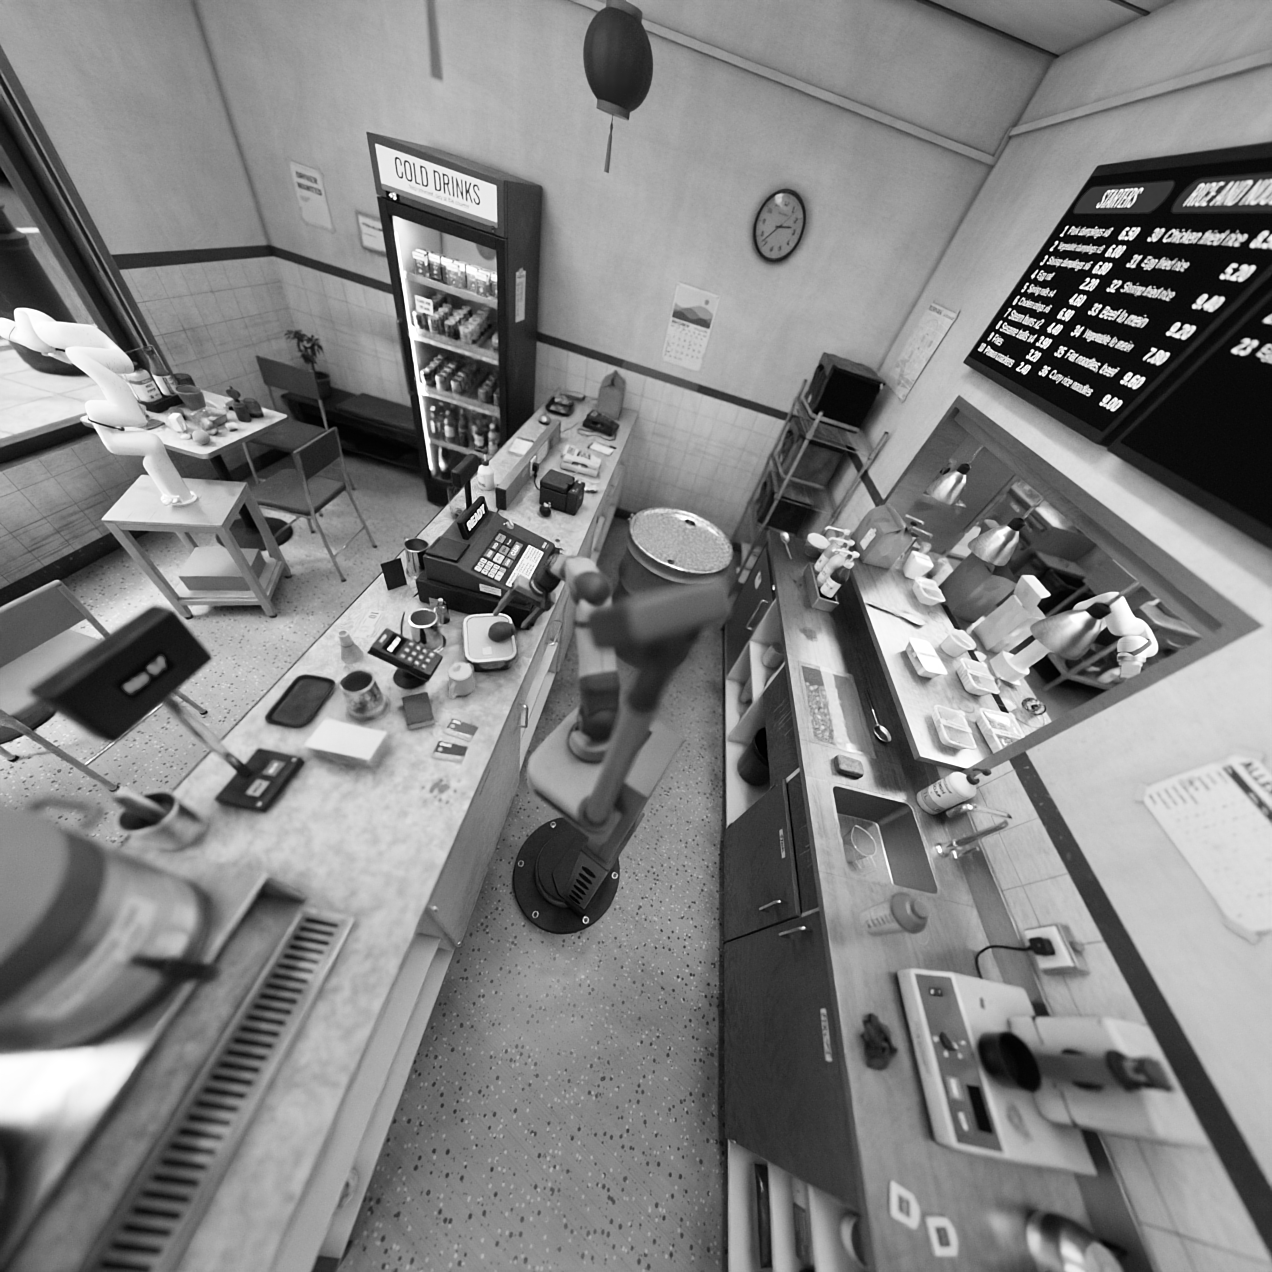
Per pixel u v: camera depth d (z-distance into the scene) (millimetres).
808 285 2647
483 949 1658
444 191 2101
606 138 2325
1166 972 888
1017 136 2082
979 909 1287
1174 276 1160
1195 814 903
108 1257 586
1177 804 934
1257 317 966
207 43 2274
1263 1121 733
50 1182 513
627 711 601
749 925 1591
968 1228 844
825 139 2226
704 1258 1295
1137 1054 796
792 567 2391
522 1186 1303
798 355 2912
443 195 2112
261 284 2881
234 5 2173
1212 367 1025
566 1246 1250
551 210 2560
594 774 1003
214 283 2604
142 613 704
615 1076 1511
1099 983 987
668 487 3724
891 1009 1064
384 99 2332
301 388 2793
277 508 2366
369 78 2286
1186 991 855
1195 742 934
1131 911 965
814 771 1493
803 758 1519
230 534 2023
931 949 1185
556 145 2368
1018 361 1626
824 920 1176
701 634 3189
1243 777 851
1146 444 1122
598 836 934
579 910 1685
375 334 3170
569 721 1082
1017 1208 880
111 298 2176
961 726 1537
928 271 2529
